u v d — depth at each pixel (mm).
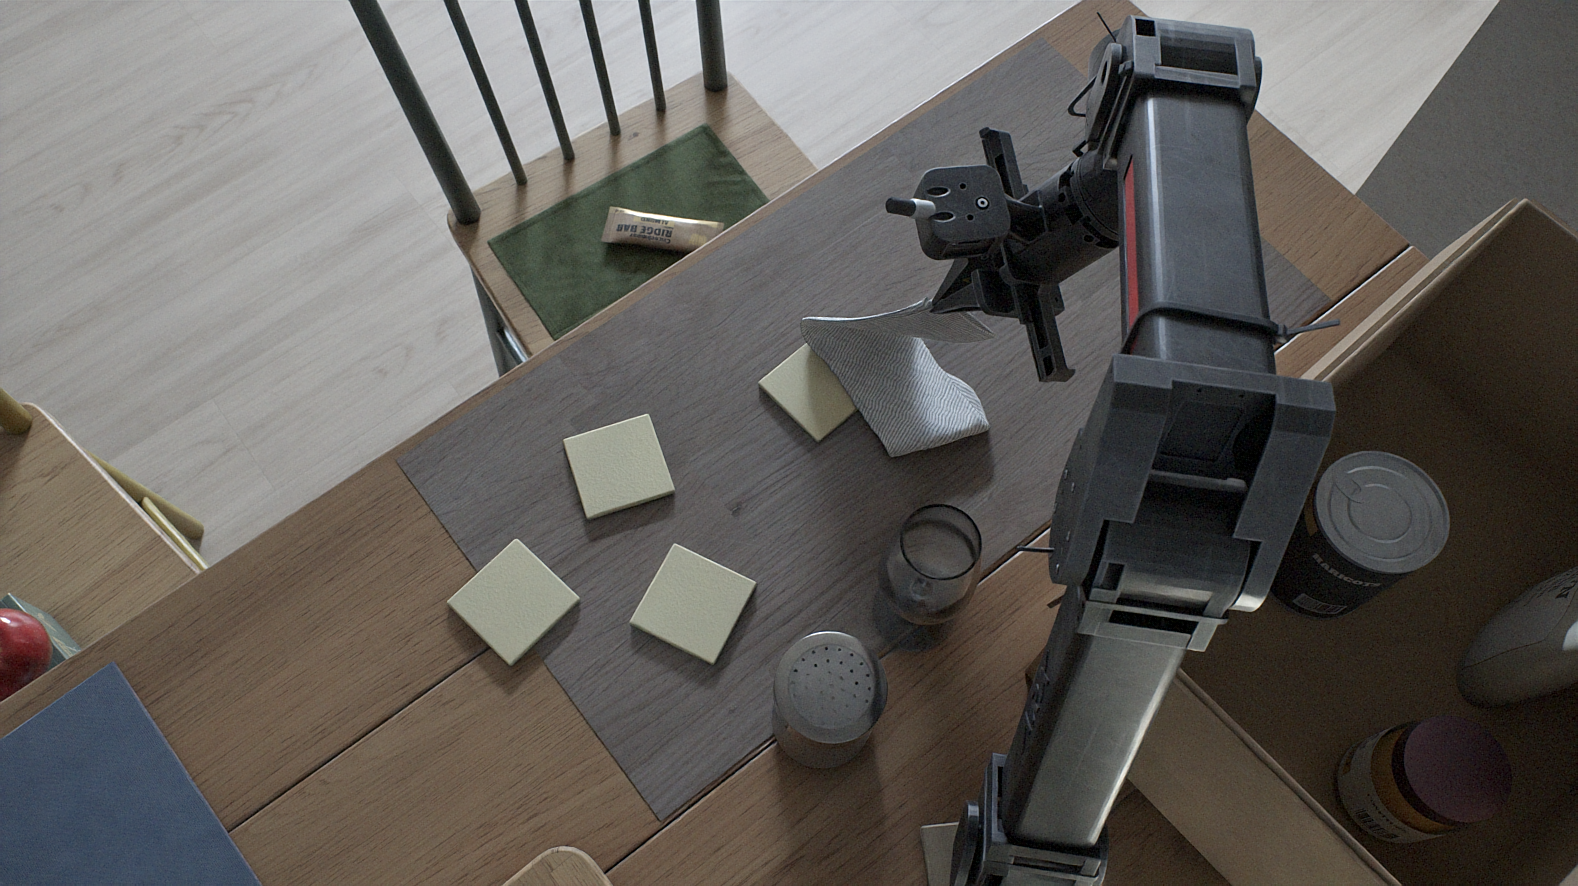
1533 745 871
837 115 1999
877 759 871
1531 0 1241
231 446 1778
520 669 895
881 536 933
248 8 2081
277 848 848
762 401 976
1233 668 892
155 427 1789
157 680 892
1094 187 713
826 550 929
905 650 901
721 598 909
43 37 2058
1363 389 976
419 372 1823
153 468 1765
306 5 2084
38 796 857
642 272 1359
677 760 870
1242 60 621
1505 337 893
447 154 1294
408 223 1921
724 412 972
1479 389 943
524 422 969
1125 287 579
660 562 925
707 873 842
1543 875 767
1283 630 902
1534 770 865
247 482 1757
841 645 789
